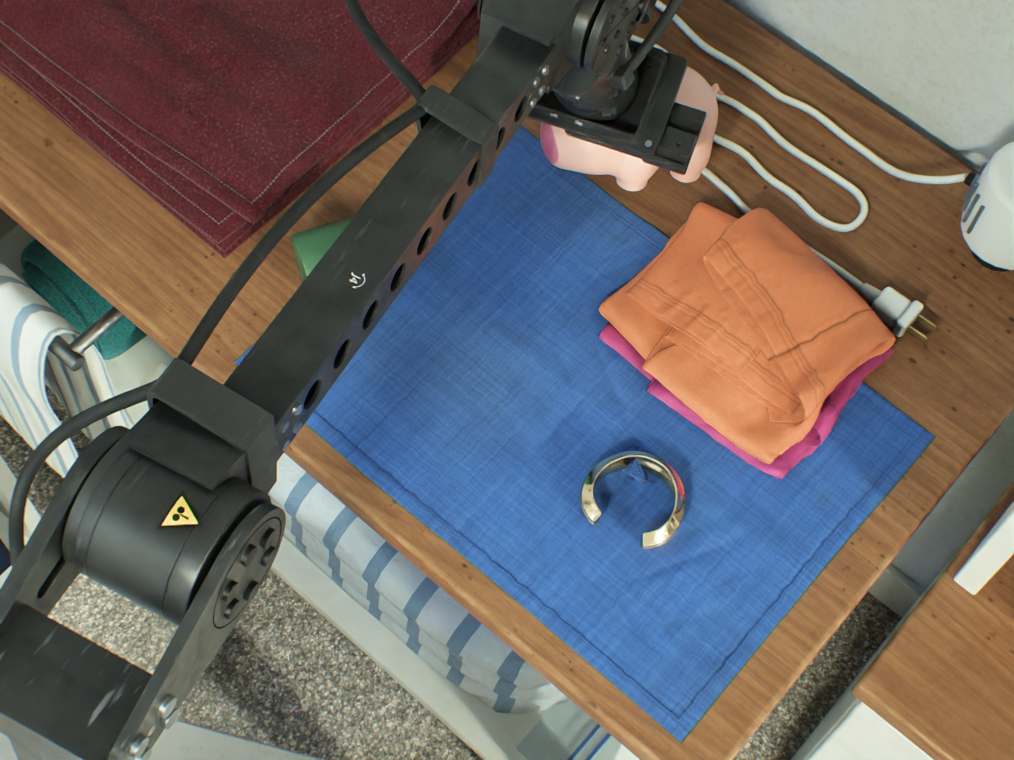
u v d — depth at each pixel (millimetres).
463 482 1093
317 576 1695
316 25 1242
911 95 1249
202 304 1151
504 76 836
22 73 1216
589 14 864
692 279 1156
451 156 800
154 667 1834
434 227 793
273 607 1873
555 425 1115
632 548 1076
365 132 1220
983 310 1176
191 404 679
